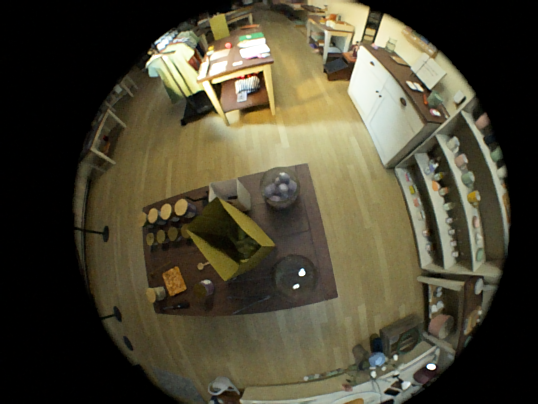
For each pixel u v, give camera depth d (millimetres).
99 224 1634
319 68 2077
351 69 1766
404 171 1570
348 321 1387
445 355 918
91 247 1549
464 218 968
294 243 806
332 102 1894
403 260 1489
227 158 1746
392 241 1533
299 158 1724
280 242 808
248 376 1256
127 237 1585
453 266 997
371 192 1638
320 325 1389
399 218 1578
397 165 1543
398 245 1522
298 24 2522
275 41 2362
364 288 1451
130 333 1284
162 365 1210
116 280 1455
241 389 1182
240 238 726
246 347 1343
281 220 829
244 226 497
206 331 1374
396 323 1311
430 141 1028
